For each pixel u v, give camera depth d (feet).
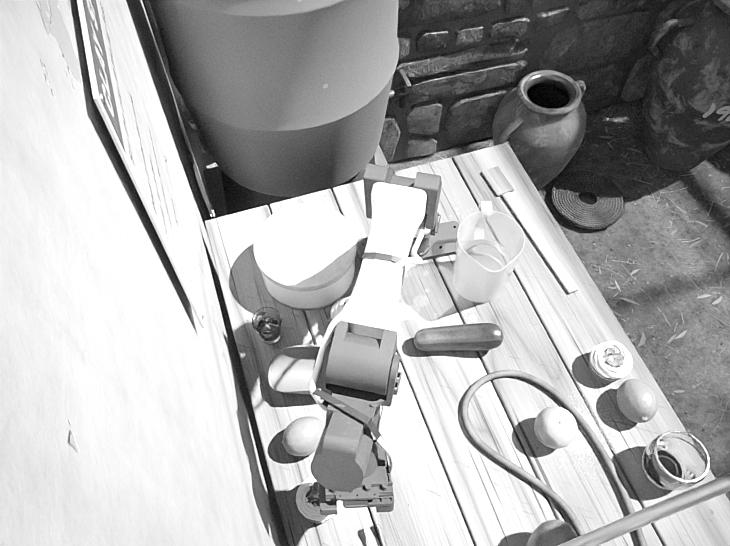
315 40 3.651
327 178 4.778
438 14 5.977
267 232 3.706
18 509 0.511
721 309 6.550
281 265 3.586
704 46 6.070
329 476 2.207
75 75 1.305
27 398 0.591
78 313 0.833
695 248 6.947
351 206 4.172
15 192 0.722
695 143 6.825
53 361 0.688
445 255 3.957
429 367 3.575
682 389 6.093
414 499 3.201
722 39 5.977
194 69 3.941
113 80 1.592
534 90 6.834
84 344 0.820
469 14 6.096
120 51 1.969
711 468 5.702
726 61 5.994
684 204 7.262
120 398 0.922
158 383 1.244
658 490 3.219
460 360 3.596
